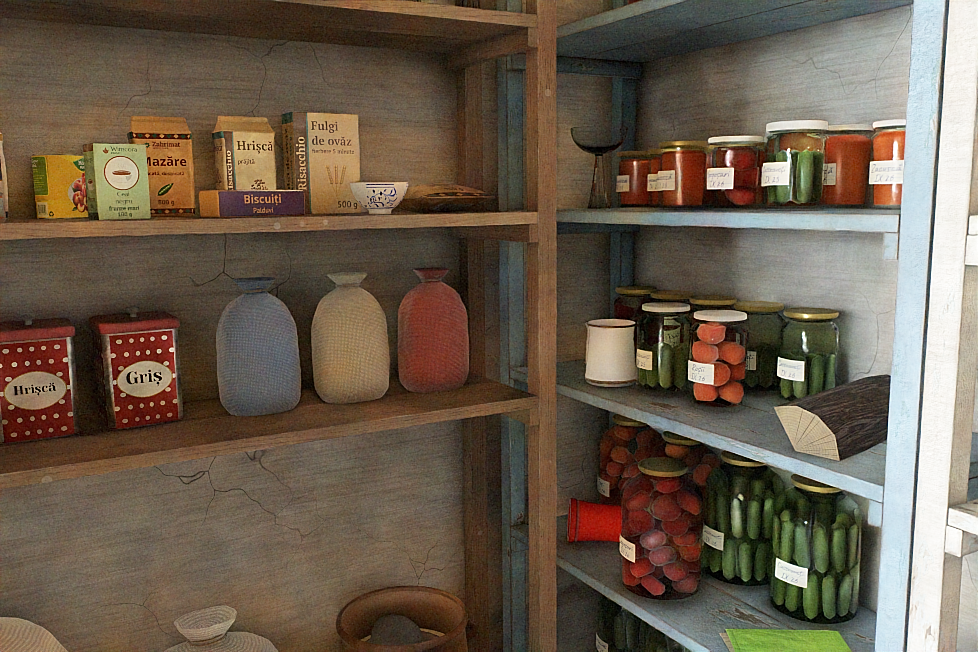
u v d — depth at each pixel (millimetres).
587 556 1769
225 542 1684
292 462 1731
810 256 1590
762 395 1596
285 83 1630
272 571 1739
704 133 1798
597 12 1953
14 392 1324
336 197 1589
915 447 1050
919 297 1028
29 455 1273
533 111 1549
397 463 1847
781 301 1658
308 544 1769
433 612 1818
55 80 1442
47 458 1257
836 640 1419
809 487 1466
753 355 1582
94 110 1476
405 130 1761
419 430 1863
